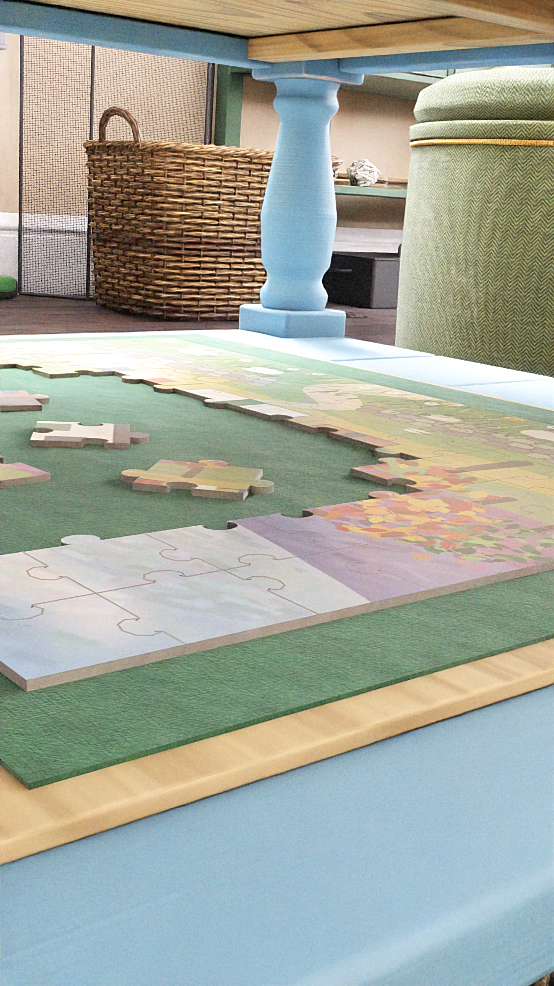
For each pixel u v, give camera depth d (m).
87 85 2.399
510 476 0.368
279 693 0.202
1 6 0.622
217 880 0.155
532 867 0.162
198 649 0.218
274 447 0.399
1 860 0.154
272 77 0.743
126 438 0.389
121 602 0.235
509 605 0.254
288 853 0.162
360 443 0.409
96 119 2.588
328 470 0.370
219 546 0.276
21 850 0.156
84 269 2.627
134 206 2.197
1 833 0.155
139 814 0.167
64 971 0.135
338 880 0.156
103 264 2.315
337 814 0.173
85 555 0.263
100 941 0.141
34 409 0.437
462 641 0.231
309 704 0.198
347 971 0.139
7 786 0.167
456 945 0.150
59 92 2.520
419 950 0.146
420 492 0.340
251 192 2.207
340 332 0.785
